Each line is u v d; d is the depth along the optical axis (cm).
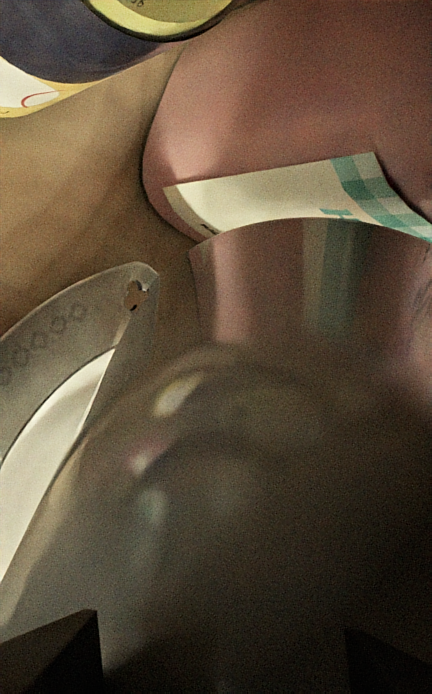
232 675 8.8
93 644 8.8
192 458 12.5
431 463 12.0
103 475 13.5
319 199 26.3
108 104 34.9
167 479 12.3
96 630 9.0
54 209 33.6
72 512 13.1
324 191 25.8
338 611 9.4
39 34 21.6
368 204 25.0
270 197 28.0
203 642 9.3
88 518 12.5
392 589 9.8
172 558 10.6
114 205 35.0
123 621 9.9
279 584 9.8
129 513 11.9
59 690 7.5
